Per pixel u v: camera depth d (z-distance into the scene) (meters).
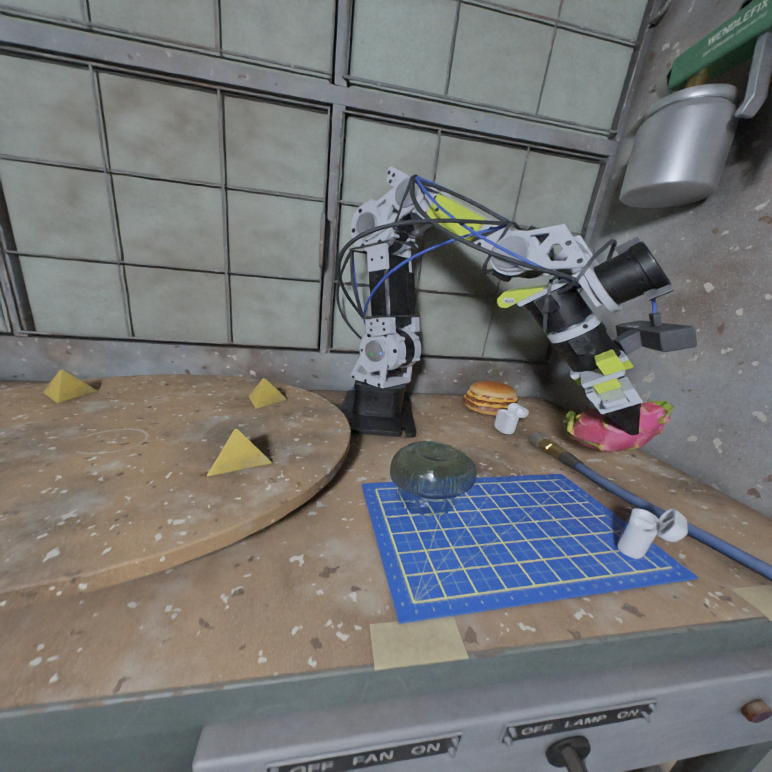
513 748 0.250
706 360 0.499
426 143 0.630
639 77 0.638
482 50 0.594
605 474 0.491
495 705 0.239
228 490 0.310
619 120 0.653
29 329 0.628
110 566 0.221
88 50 0.506
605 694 0.252
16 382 0.639
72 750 0.216
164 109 0.552
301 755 0.208
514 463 0.500
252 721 0.219
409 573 0.285
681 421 0.529
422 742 0.222
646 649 0.259
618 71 0.640
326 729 0.218
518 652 0.234
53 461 0.330
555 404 0.810
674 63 0.480
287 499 0.305
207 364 0.697
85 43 0.503
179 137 0.568
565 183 0.696
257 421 0.463
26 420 0.407
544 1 0.584
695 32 0.541
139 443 0.378
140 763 0.232
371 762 0.221
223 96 0.559
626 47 0.628
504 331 0.791
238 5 0.523
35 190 0.562
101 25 0.493
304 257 0.665
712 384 0.490
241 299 0.673
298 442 0.414
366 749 0.215
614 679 0.263
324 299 0.689
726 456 0.468
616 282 0.359
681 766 0.467
